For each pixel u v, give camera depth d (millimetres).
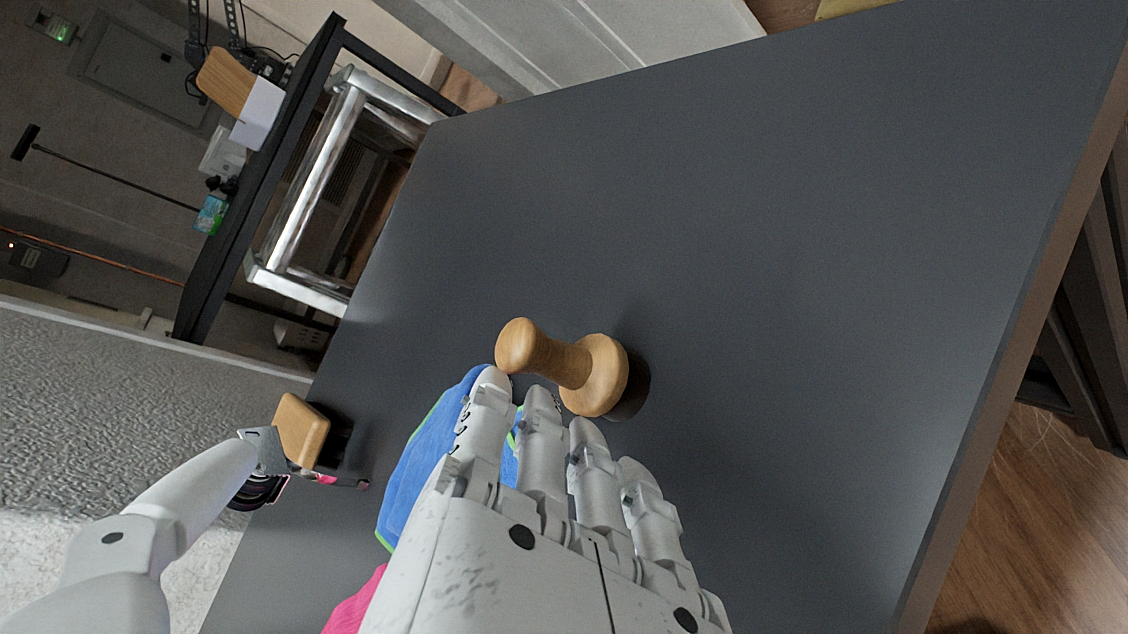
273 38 2711
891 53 199
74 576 81
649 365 234
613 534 129
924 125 179
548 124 397
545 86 1845
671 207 261
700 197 248
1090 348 322
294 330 3094
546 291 318
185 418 936
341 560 397
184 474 106
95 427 784
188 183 3061
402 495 296
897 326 163
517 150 423
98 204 2855
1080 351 360
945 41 185
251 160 1971
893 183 180
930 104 180
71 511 593
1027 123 156
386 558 348
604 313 270
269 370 1390
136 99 2832
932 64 185
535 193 373
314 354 3322
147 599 78
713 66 275
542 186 369
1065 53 155
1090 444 614
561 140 372
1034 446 649
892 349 162
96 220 2827
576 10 1341
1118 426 466
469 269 411
